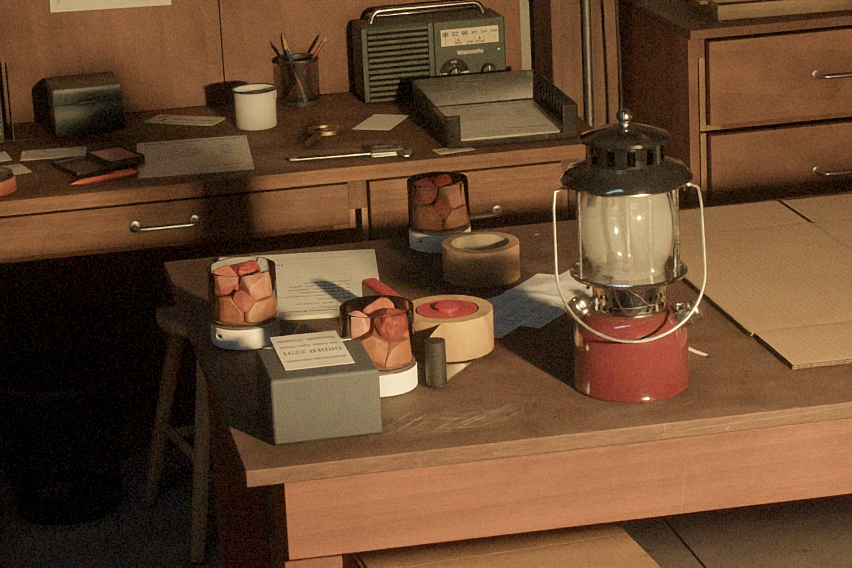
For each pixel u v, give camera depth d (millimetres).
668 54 4373
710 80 4253
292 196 4080
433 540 2381
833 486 2429
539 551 2894
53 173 4182
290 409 2388
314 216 4094
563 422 2406
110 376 4771
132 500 4543
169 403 4420
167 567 4213
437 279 2939
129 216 4048
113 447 4816
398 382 2515
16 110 4611
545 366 2583
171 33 4618
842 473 2426
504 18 4704
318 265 3021
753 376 2504
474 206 4130
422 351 2613
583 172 2428
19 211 4013
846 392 2435
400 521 2371
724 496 2414
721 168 4295
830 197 3165
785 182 4319
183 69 4638
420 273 2970
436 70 4567
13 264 4688
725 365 2544
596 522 2401
